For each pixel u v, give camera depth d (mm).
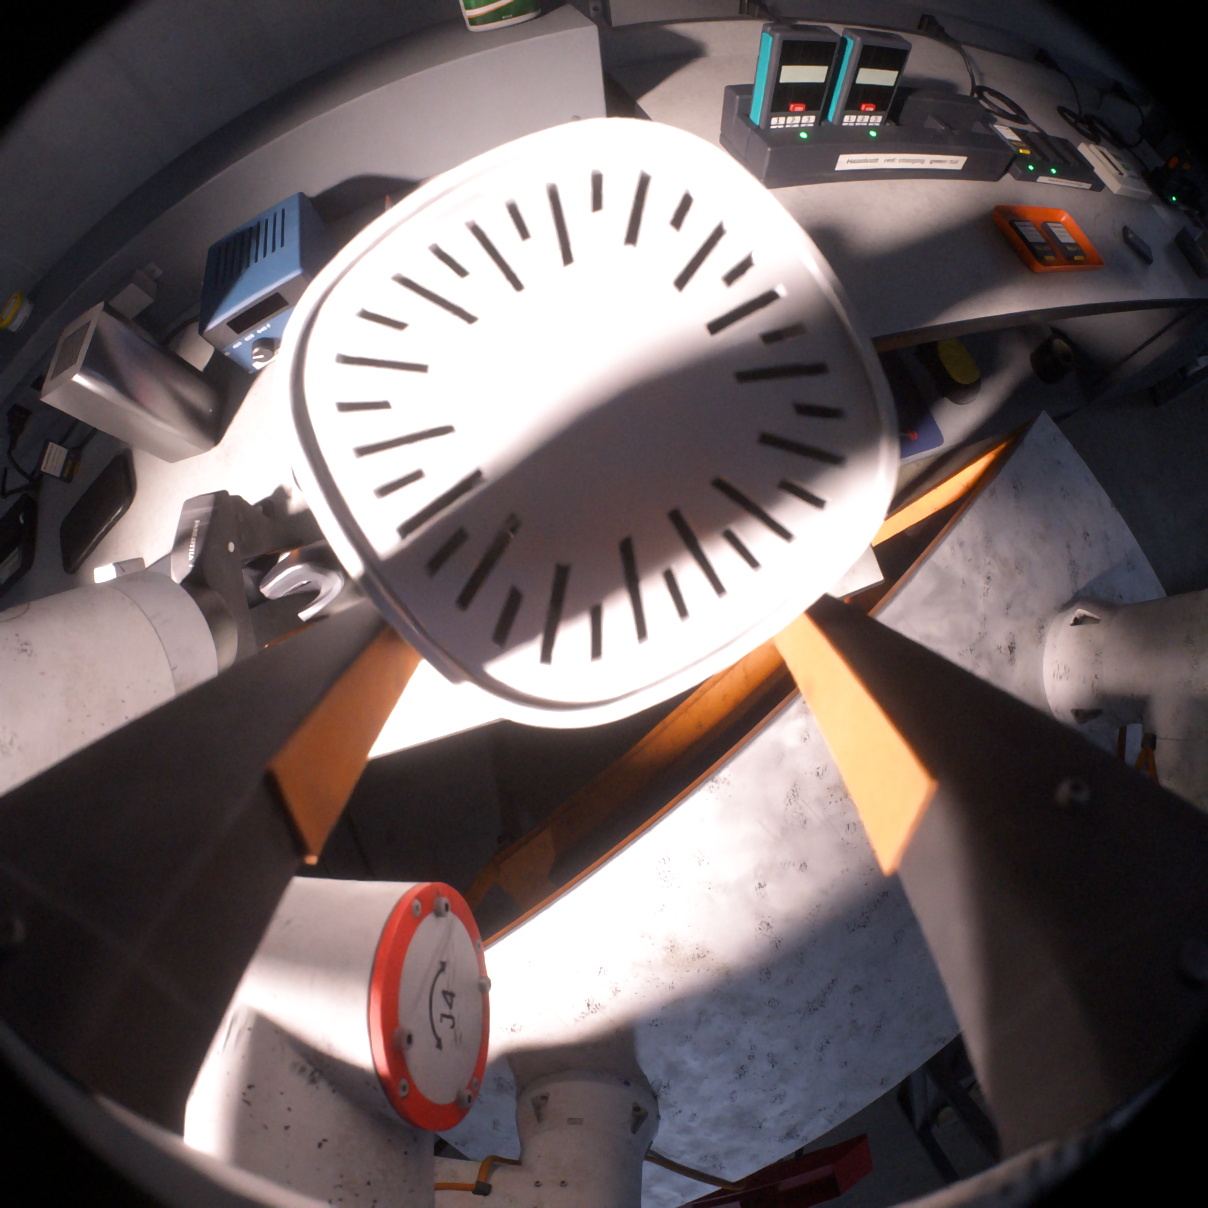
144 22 167
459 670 76
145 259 372
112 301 369
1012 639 405
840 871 394
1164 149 395
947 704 53
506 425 71
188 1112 64
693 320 69
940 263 396
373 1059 83
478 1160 366
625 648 78
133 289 375
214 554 235
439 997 117
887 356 1104
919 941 373
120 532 436
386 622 78
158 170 367
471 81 353
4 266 309
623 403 71
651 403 71
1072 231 381
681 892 405
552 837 1007
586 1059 384
